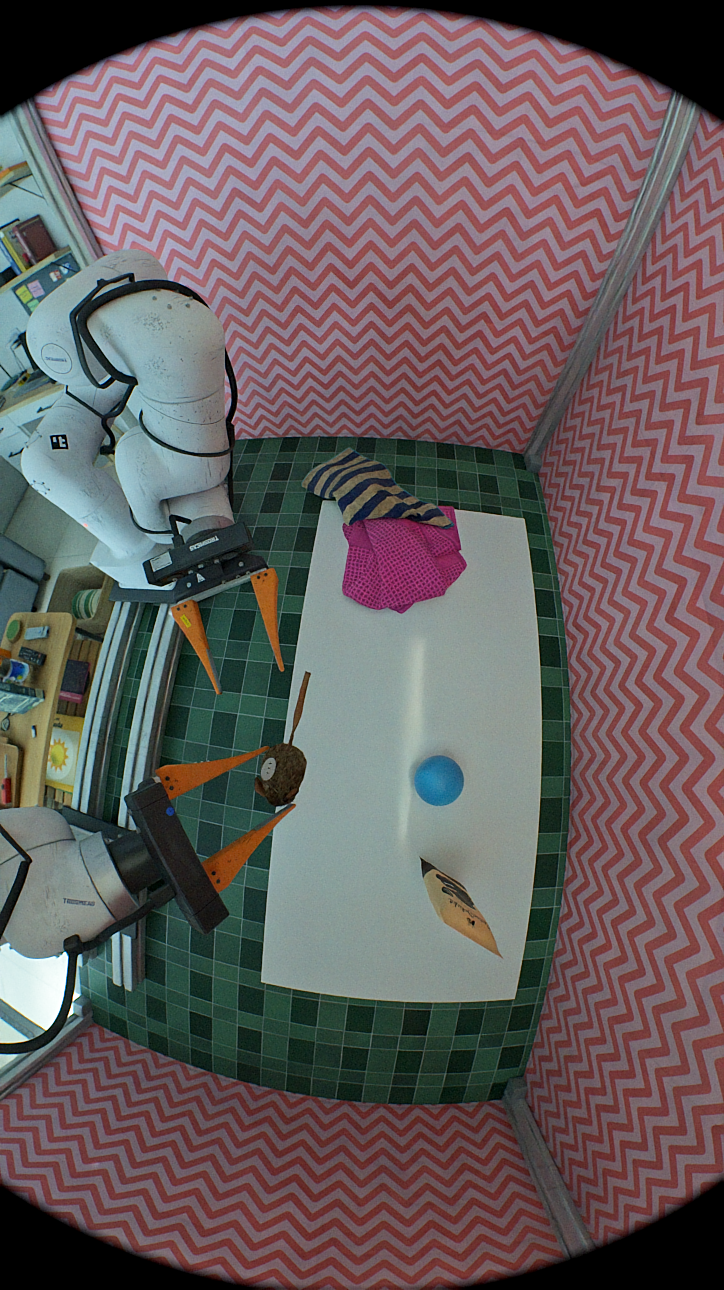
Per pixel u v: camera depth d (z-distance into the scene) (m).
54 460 0.255
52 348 0.132
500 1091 0.275
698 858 0.189
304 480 0.588
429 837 0.416
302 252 0.290
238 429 0.620
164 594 0.488
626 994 0.202
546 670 0.475
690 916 0.175
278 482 0.601
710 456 0.199
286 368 0.480
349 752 0.454
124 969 0.326
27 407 0.963
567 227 0.203
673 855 0.218
